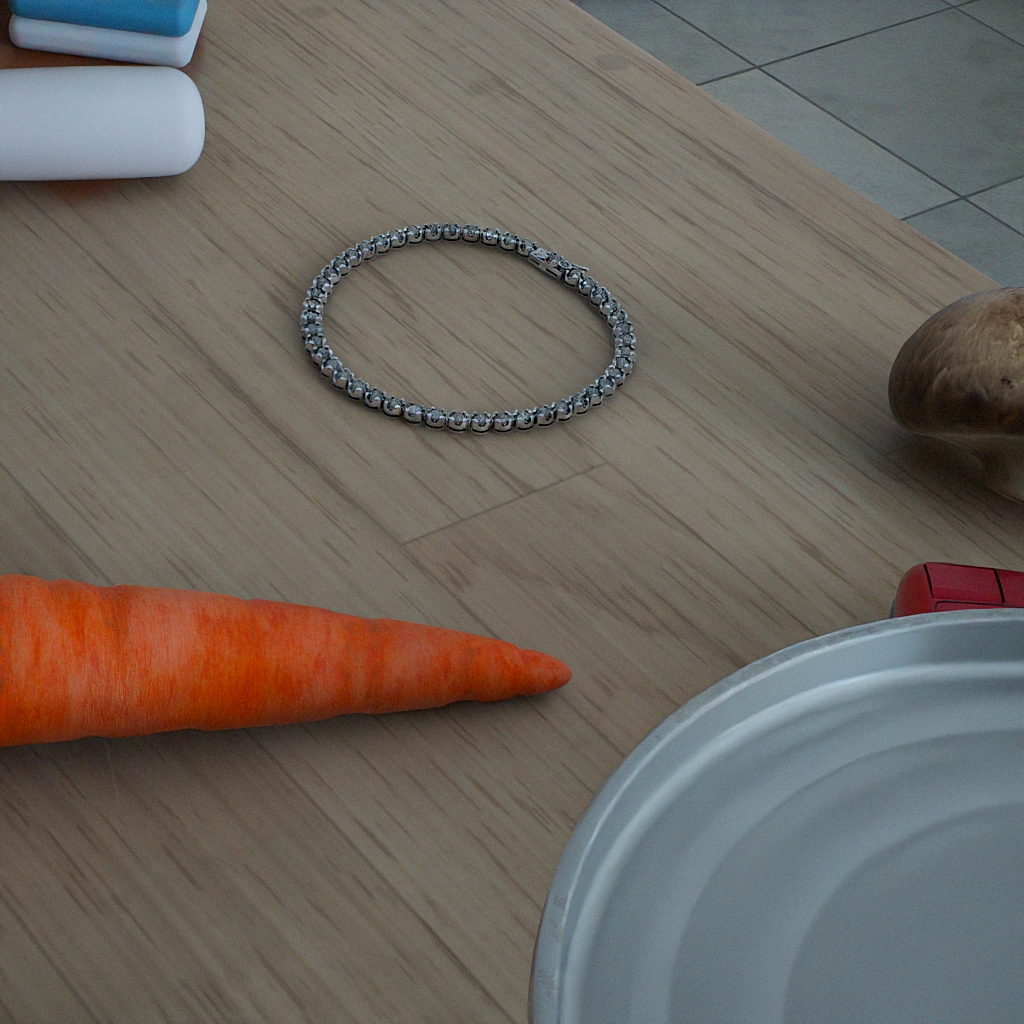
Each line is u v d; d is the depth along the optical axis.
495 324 0.413
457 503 0.371
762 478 0.385
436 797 0.320
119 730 0.313
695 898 0.158
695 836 0.162
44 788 0.314
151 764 0.319
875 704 0.175
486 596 0.354
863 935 0.157
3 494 0.361
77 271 0.412
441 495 0.372
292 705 0.319
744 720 0.172
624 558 0.365
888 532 0.377
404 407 0.387
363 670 0.321
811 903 0.159
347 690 0.321
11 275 0.408
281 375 0.394
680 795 0.166
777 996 0.152
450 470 0.378
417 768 0.324
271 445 0.378
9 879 0.301
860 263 0.442
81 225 0.423
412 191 0.445
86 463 0.369
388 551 0.360
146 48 0.467
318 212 0.436
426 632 0.328
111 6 0.462
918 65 2.525
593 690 0.340
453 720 0.332
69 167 0.424
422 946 0.299
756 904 0.158
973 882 0.162
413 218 0.438
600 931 0.155
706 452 0.389
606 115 0.477
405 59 0.486
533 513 0.371
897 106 2.447
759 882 0.159
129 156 0.425
